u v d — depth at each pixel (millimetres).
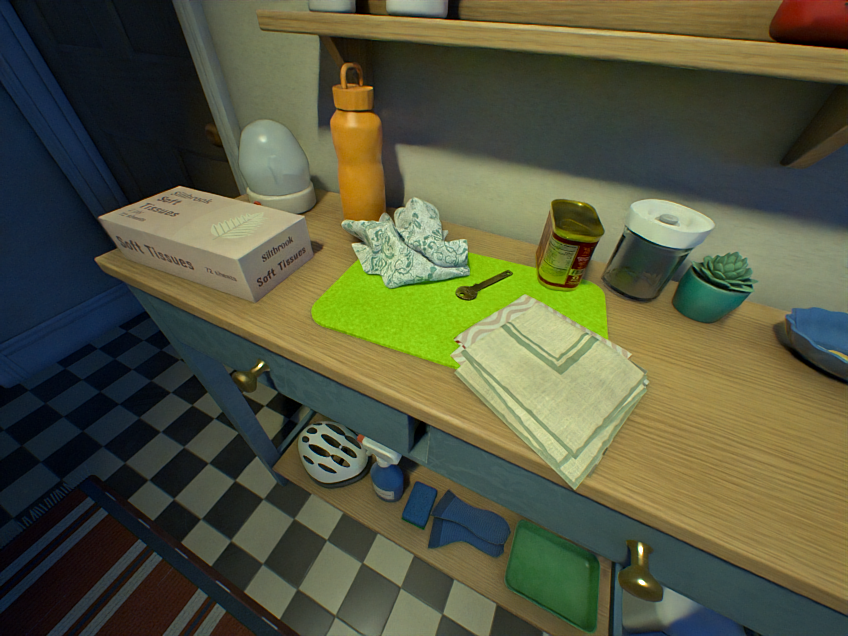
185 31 571
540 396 283
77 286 1295
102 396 1195
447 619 792
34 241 1143
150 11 692
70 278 1267
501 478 320
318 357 324
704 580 274
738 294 351
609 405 282
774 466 261
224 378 639
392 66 470
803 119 330
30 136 1055
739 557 221
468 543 784
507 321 355
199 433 1111
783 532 226
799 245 393
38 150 1081
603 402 282
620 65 366
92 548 852
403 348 332
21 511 912
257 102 609
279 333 345
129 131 967
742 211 398
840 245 376
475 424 277
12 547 843
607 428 272
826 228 373
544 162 461
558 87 402
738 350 359
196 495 968
